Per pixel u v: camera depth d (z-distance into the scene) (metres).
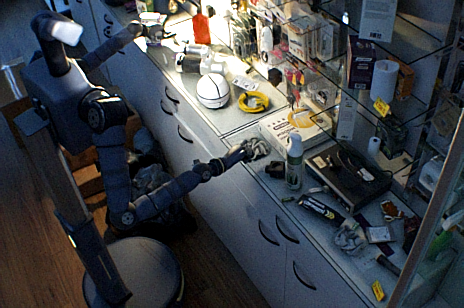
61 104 1.406
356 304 1.540
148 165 3.023
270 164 1.862
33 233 2.924
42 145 1.517
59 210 1.823
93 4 3.306
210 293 2.595
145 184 2.739
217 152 2.169
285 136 1.939
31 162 3.386
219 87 2.094
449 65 1.304
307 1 1.780
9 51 4.540
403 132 1.562
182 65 2.330
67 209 1.747
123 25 2.801
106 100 1.436
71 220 1.797
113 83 3.857
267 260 2.186
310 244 1.672
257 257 2.306
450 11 1.240
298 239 1.750
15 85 3.378
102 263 2.033
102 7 3.077
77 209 1.783
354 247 1.589
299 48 1.775
